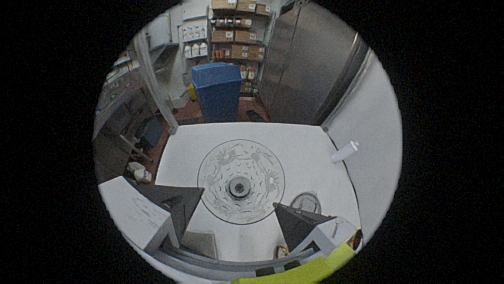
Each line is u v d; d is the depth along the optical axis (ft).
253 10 1.403
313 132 1.443
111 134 0.803
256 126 1.317
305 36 1.086
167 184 0.682
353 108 0.843
